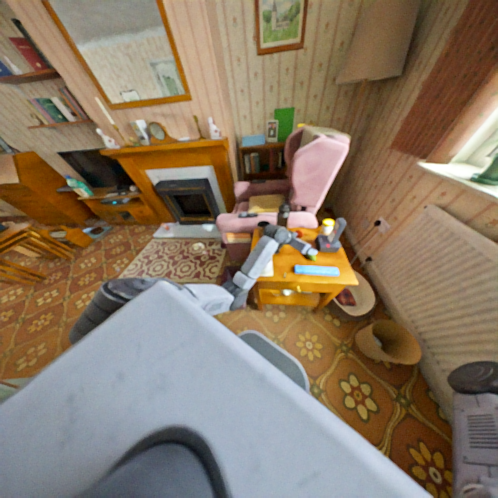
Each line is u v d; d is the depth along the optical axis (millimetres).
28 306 1321
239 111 1343
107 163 1601
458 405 230
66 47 958
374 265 1130
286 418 84
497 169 564
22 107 1448
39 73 1132
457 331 623
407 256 857
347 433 81
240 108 1327
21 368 979
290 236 575
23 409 95
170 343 116
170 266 1521
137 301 145
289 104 1281
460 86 580
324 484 69
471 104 547
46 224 2275
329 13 935
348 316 971
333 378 823
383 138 1128
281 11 937
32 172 1749
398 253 923
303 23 959
